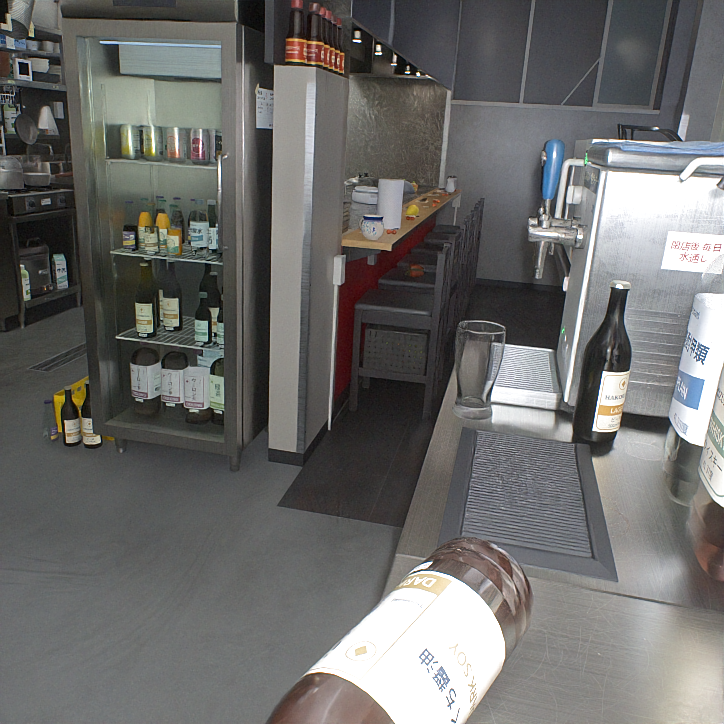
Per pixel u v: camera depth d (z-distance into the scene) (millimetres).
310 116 2334
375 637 487
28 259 4369
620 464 1018
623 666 621
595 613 689
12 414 3077
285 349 2620
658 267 1091
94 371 2589
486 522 828
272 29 2191
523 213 6176
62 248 4786
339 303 3026
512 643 556
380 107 6337
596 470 995
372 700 436
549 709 569
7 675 1651
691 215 1057
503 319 5238
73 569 2051
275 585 2034
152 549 2170
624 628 670
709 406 858
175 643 1784
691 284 1087
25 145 4996
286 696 455
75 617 1855
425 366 3237
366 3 2675
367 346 3236
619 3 5630
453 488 911
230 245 2313
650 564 777
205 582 2029
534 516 846
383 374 3261
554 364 1365
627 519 868
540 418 1171
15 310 4214
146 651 1752
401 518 2431
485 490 903
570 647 641
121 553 2140
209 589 1999
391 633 490
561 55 5851
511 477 941
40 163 5134
